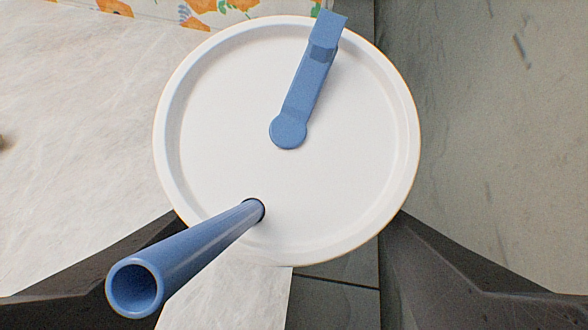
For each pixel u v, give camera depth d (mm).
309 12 558
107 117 467
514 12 699
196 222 98
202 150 110
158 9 595
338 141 112
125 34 584
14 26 561
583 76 497
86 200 389
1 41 535
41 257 346
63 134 441
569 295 65
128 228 375
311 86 110
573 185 479
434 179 930
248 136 111
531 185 559
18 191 387
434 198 909
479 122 753
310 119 114
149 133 459
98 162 422
